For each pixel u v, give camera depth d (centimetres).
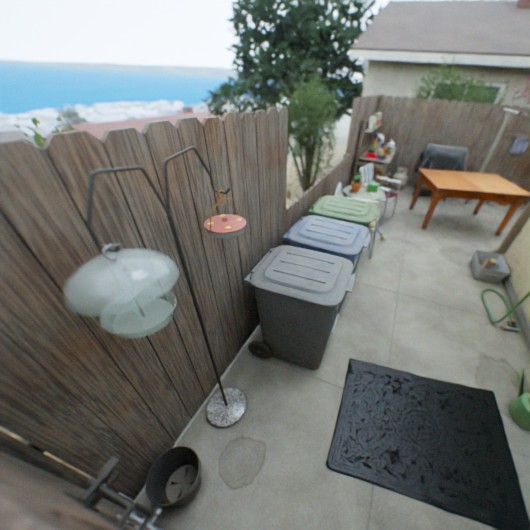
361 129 436.9
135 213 88.6
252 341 200.9
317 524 132.1
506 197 372.4
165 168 76.5
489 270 298.6
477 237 403.6
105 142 73.7
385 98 509.7
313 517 134.1
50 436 82.3
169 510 133.1
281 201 203.4
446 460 158.1
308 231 205.7
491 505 142.0
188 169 105.3
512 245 315.2
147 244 96.7
